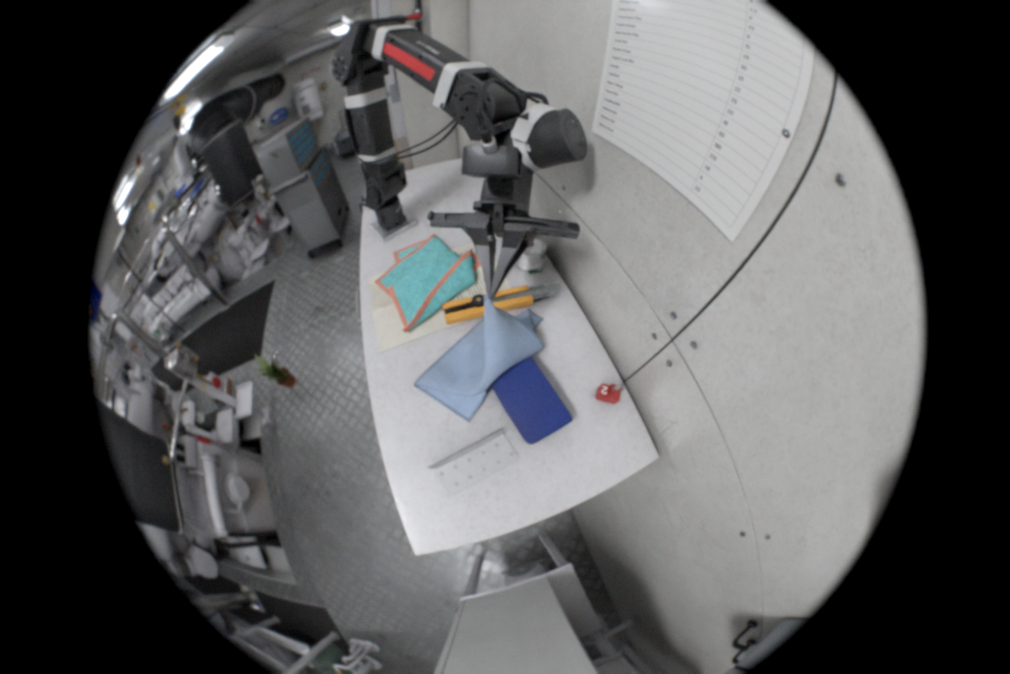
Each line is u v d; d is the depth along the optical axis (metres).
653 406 0.318
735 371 0.177
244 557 0.569
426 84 0.203
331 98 2.421
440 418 0.330
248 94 0.927
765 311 0.135
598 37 0.144
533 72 0.281
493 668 0.151
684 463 0.266
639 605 0.429
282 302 1.543
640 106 0.166
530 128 0.211
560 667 0.131
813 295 0.088
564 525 0.956
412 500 0.272
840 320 0.066
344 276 1.661
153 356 1.088
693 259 0.197
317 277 1.663
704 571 0.200
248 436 1.196
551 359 0.378
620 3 0.083
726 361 0.187
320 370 1.296
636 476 0.396
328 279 1.650
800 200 0.076
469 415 0.333
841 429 0.060
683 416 0.261
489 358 0.307
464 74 0.179
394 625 0.593
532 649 0.197
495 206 0.249
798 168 0.065
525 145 0.229
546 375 0.366
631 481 0.418
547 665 0.143
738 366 0.173
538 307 0.424
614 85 0.176
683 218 0.191
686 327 0.236
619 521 0.505
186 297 1.218
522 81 0.320
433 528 0.255
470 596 0.473
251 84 0.907
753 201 0.115
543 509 0.273
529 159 0.242
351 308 1.520
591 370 0.370
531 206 0.501
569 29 0.164
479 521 0.264
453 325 0.403
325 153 1.497
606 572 0.698
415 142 0.848
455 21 0.332
